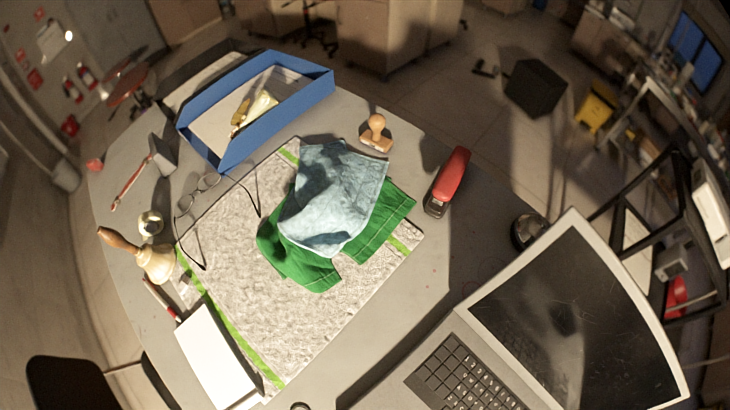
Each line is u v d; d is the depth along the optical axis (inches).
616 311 6.59
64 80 55.70
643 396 5.64
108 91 86.82
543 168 55.49
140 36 73.94
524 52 82.19
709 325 29.39
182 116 20.63
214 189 18.69
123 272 16.05
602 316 7.17
